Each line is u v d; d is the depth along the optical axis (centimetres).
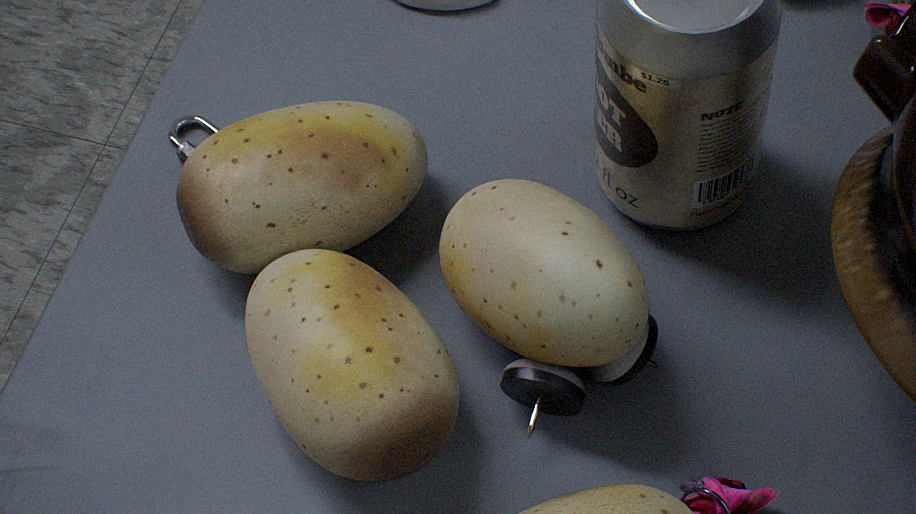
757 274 71.6
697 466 67.1
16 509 67.2
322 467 67.7
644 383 69.1
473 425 68.4
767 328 70.2
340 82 77.6
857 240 64.2
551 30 78.7
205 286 72.2
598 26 65.7
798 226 72.7
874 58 62.0
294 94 77.3
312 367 63.7
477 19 79.2
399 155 70.1
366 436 63.1
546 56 77.9
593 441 67.8
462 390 69.2
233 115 76.8
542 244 63.5
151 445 68.4
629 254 64.6
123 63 174.5
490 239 65.0
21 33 177.0
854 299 63.4
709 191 69.7
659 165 68.2
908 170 60.0
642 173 69.1
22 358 70.7
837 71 76.9
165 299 71.9
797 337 70.0
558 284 62.8
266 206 67.8
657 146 67.3
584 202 73.7
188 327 71.2
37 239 163.7
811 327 70.2
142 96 172.2
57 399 69.6
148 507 67.0
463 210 67.0
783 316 70.5
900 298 62.3
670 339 70.1
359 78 77.7
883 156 66.1
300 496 67.0
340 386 63.2
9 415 69.3
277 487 67.3
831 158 74.5
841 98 76.1
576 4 79.5
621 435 67.9
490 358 69.9
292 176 68.1
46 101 172.3
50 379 70.1
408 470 64.9
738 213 73.2
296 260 67.1
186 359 70.4
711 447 67.5
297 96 77.2
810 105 76.0
